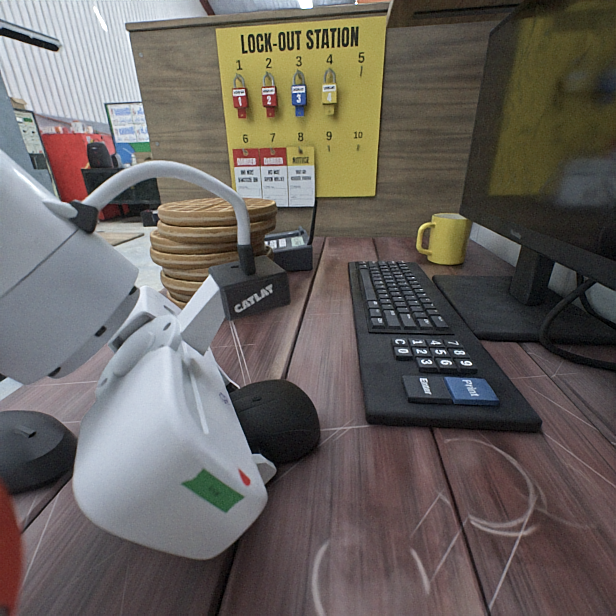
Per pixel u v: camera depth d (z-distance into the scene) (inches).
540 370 13.15
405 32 29.93
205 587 6.64
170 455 4.81
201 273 17.21
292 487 8.65
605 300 17.80
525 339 15.03
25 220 5.08
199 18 31.31
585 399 11.53
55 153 220.96
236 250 17.73
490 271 24.72
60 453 8.93
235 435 6.97
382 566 6.92
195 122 35.28
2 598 2.04
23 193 5.22
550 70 14.67
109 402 6.01
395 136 33.46
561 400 11.51
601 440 9.86
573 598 6.35
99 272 5.87
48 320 5.27
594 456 9.34
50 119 238.90
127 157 237.70
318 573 6.83
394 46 30.45
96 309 5.71
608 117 11.30
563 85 13.74
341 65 31.35
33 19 224.98
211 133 35.53
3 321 4.98
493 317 16.56
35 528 7.80
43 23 232.35
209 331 7.74
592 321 15.93
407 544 7.31
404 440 10.02
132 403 5.52
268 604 6.37
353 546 7.29
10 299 4.93
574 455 9.39
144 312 8.46
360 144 33.93
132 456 4.80
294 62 31.72
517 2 22.08
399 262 24.62
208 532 5.37
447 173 34.26
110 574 6.89
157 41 32.65
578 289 13.20
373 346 14.07
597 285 18.39
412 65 30.87
